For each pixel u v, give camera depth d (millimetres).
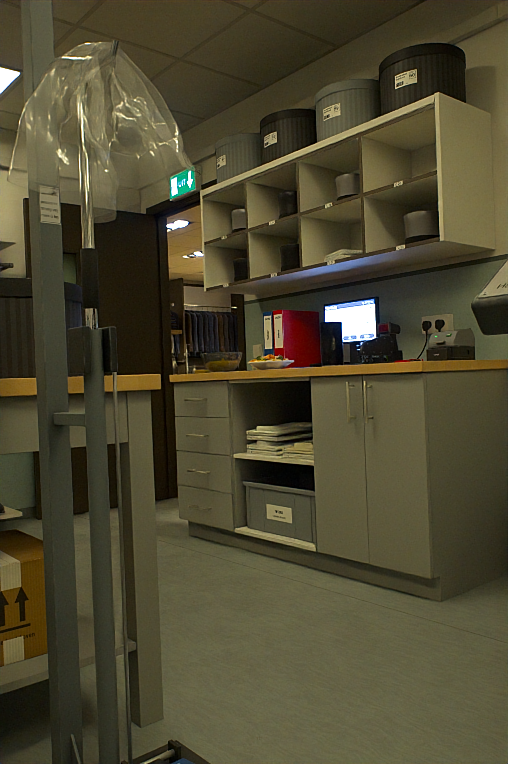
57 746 1385
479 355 3009
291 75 3865
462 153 2779
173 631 2373
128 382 1688
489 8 2872
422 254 2983
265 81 3954
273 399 3630
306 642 2228
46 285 1374
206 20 3262
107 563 1248
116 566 3252
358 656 2101
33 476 4600
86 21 3227
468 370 2716
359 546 2795
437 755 1541
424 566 2549
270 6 3161
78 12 3146
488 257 2959
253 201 3637
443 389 2603
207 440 3593
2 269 4307
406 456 2595
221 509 3519
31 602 1639
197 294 11589
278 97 3955
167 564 3252
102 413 1248
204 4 3122
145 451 1738
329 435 2904
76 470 4609
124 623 1285
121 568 1284
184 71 3786
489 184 2907
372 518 2736
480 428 2764
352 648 2164
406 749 1571
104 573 1244
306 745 1604
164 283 5119
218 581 2944
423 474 2538
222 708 1802
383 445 2680
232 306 12027
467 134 2805
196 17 3231
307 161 3309
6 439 1513
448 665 2011
